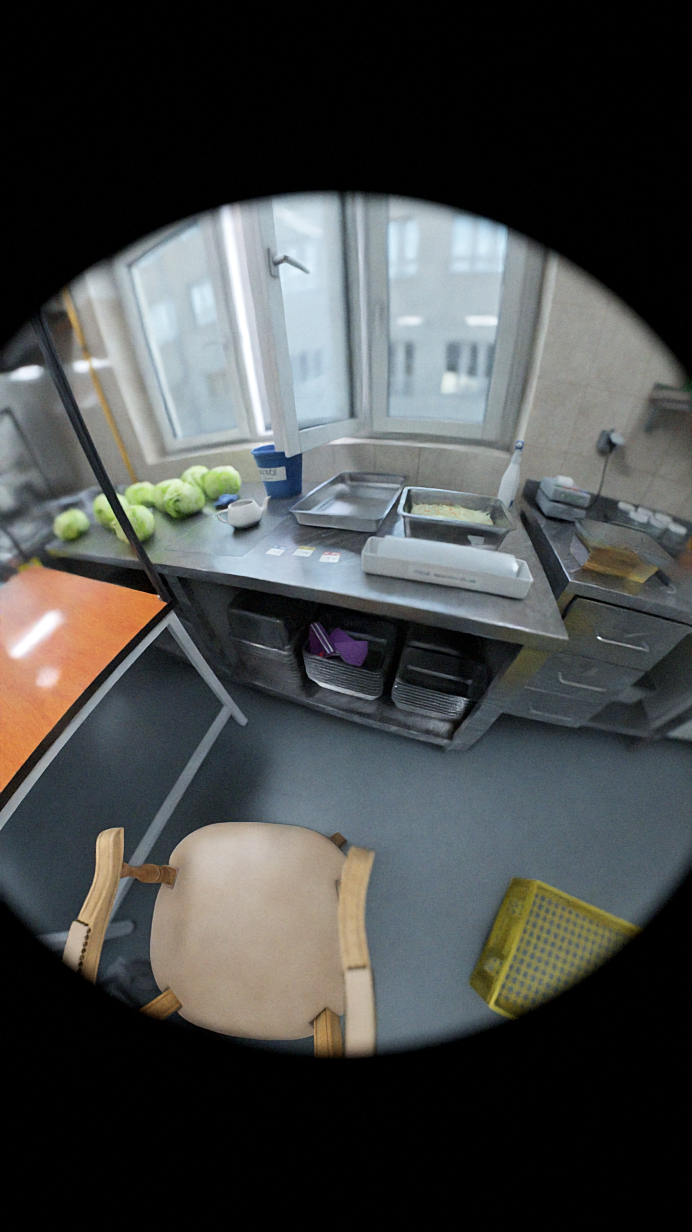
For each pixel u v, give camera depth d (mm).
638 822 723
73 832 845
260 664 1158
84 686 498
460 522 622
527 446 892
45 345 249
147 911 673
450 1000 471
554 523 801
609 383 606
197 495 1019
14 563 1044
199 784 1054
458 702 853
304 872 506
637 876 590
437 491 803
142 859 678
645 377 532
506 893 679
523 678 588
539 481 931
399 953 596
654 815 720
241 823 610
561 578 608
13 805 338
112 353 1083
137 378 1296
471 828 866
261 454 938
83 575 1407
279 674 1143
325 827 926
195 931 402
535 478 963
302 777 1076
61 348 1070
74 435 1605
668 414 563
